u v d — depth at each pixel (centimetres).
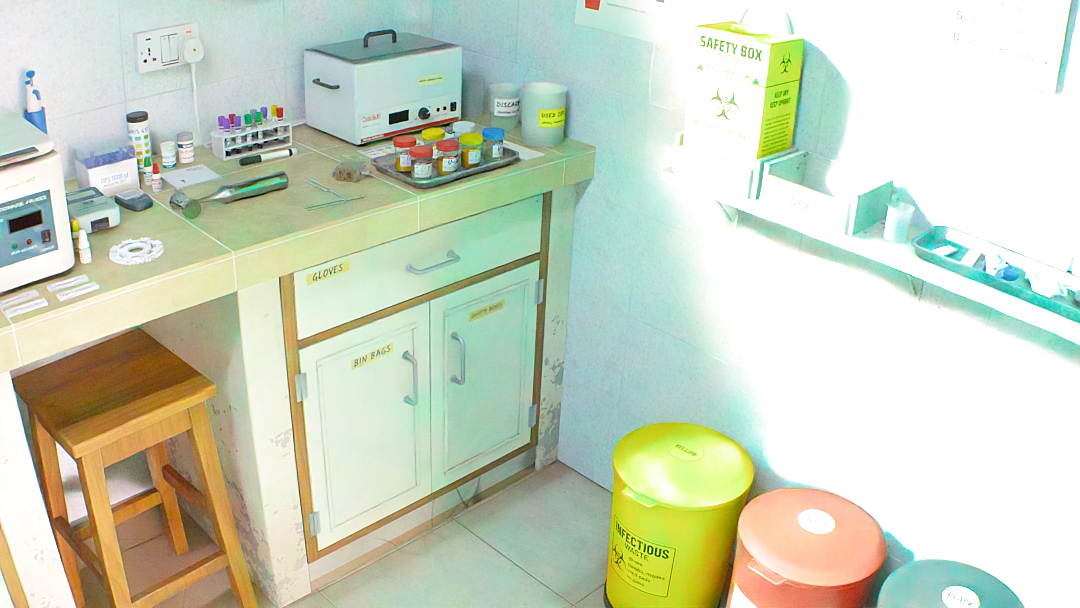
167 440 226.2
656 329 222.7
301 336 184.8
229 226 170.2
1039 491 164.2
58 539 188.6
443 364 216.5
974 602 157.7
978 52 148.2
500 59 232.2
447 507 236.9
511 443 245.2
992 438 168.9
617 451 199.8
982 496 173.6
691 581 196.7
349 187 189.3
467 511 242.1
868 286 179.6
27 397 167.5
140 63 189.6
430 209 190.0
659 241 214.0
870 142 170.1
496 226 212.6
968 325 166.4
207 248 161.6
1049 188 147.7
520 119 233.5
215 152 203.7
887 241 160.5
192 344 194.2
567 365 248.4
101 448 162.7
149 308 152.6
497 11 227.7
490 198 200.8
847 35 166.4
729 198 176.1
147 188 186.0
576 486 253.0
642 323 225.3
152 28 191.4
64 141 186.3
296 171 196.5
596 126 216.8
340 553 215.2
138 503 204.6
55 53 177.5
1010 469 167.6
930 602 158.4
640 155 210.4
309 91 216.3
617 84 208.7
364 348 197.8
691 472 191.2
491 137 201.5
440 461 228.0
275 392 185.0
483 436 236.1
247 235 167.0
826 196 161.9
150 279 150.9
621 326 230.5
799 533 175.0
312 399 192.5
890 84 163.4
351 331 193.6
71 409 165.1
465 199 195.8
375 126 210.5
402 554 226.2
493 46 232.4
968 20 147.6
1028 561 169.3
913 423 180.8
